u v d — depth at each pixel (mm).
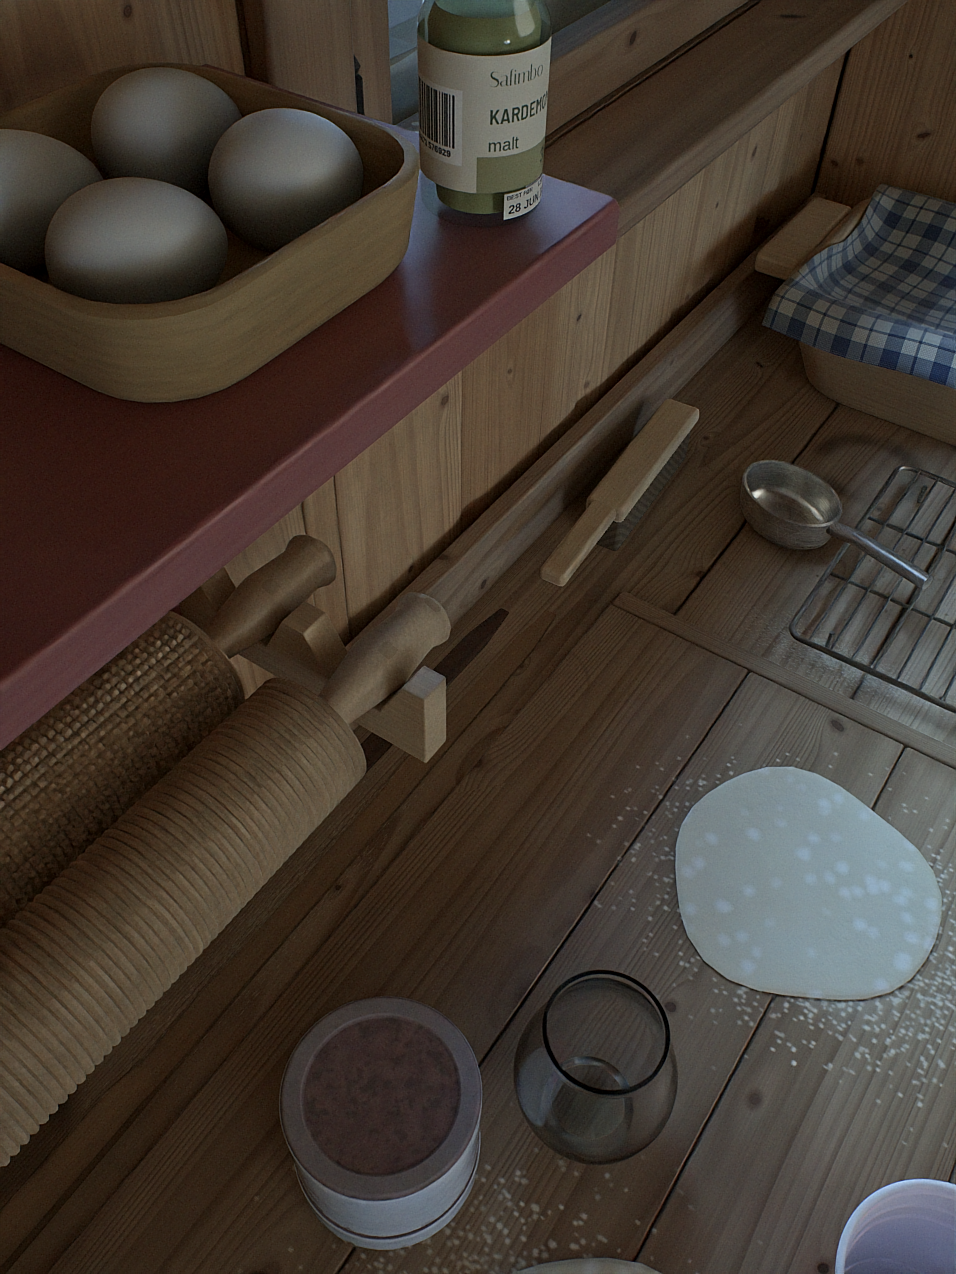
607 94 807
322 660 554
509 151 370
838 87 1272
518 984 687
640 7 797
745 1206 605
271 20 488
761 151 1120
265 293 309
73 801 471
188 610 601
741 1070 654
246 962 712
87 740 481
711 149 786
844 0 956
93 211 302
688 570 966
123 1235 589
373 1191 524
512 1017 675
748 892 729
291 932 729
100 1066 670
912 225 1172
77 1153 627
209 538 289
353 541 784
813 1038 668
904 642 915
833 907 723
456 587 883
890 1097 646
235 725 486
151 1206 599
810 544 962
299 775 478
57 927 419
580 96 775
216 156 339
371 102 593
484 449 890
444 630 561
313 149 337
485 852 749
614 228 413
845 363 1076
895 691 879
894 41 1175
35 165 328
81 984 411
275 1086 643
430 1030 577
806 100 1167
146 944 427
